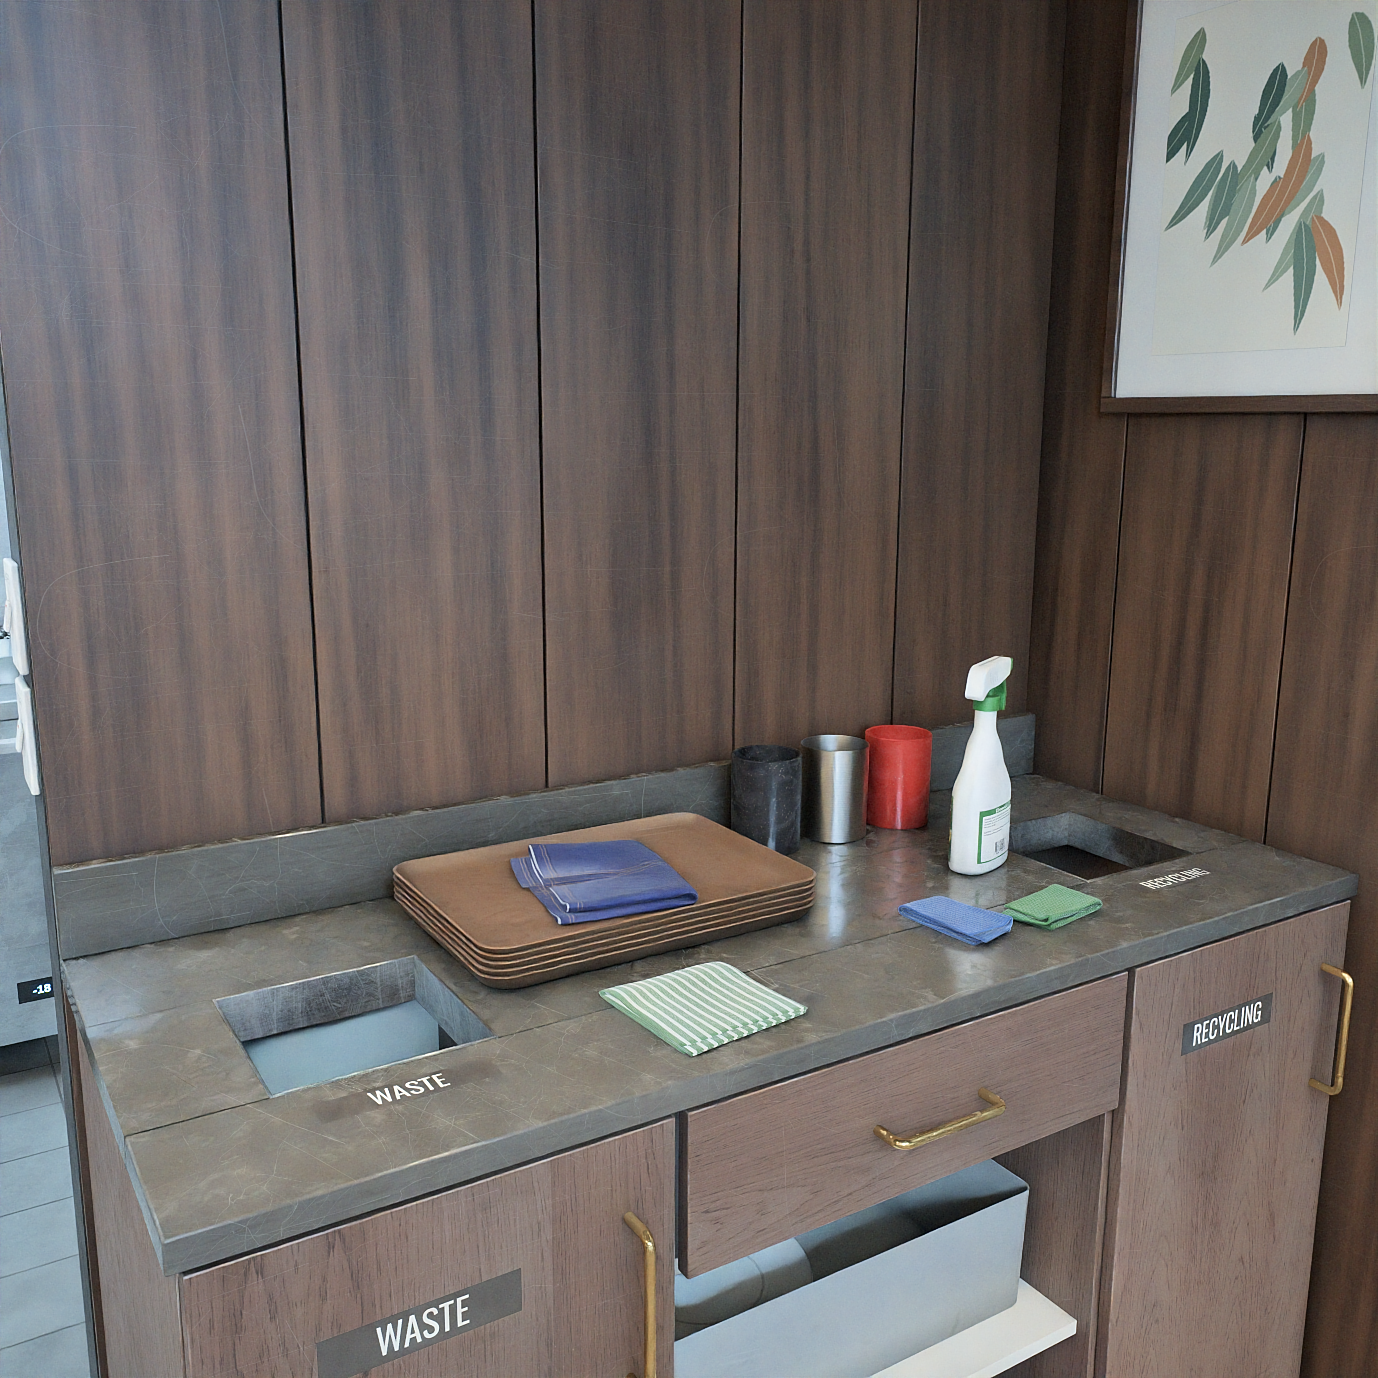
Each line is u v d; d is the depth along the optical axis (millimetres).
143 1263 1099
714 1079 1153
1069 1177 1558
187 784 1435
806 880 1475
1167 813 1912
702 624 1762
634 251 1613
